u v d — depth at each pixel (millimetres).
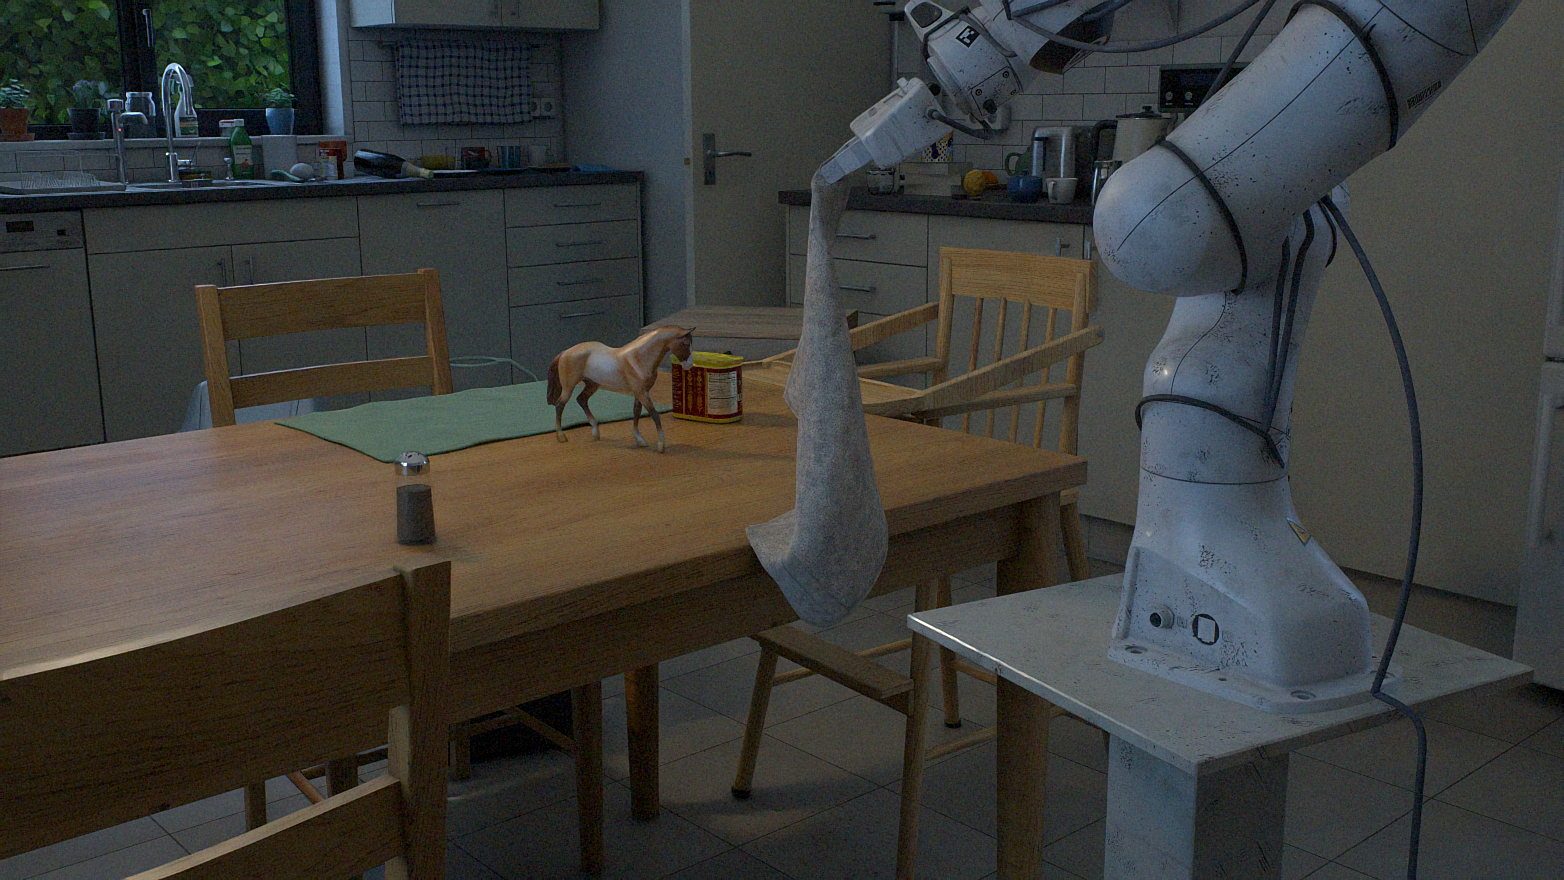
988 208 3967
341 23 5752
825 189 1438
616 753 2809
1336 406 3346
